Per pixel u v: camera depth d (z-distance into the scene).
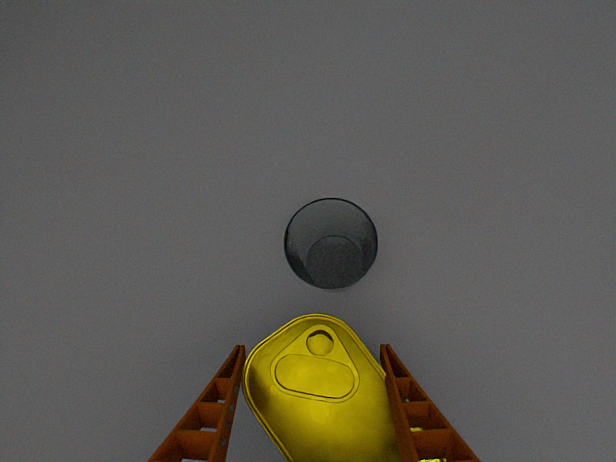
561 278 0.242
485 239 0.257
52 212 0.304
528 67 0.292
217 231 0.281
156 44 0.344
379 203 0.273
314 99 0.304
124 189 0.301
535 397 0.223
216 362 0.254
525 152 0.271
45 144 0.327
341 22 0.325
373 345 0.246
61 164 0.317
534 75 0.289
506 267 0.250
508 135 0.277
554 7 0.309
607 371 0.220
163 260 0.279
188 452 0.128
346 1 0.332
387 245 0.264
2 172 0.326
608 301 0.233
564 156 0.267
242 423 0.241
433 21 0.315
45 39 0.376
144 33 0.351
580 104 0.277
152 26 0.353
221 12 0.346
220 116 0.309
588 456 0.205
